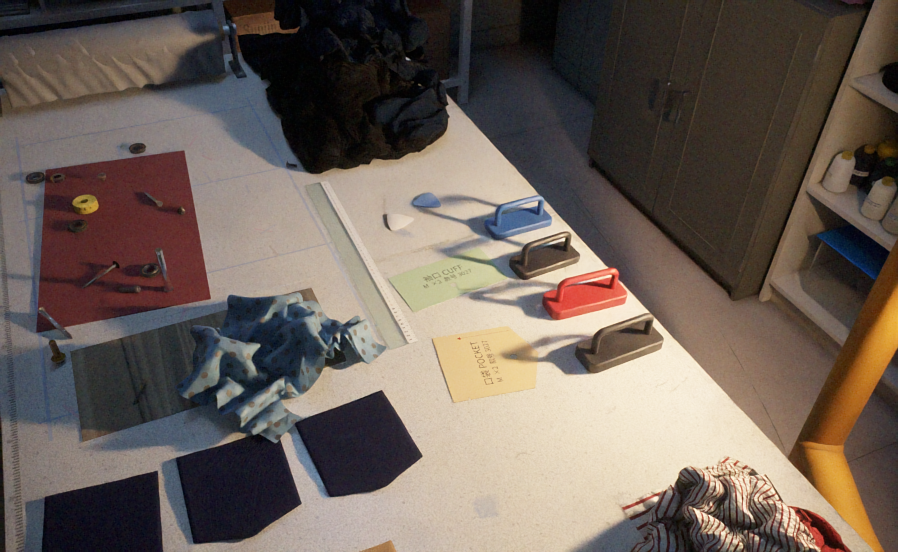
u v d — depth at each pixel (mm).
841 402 1580
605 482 1109
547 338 1317
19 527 1042
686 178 2613
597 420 1191
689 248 2754
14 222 1521
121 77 1863
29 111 1830
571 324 1344
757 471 1130
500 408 1203
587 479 1112
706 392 1238
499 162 1718
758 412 2243
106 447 1138
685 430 1181
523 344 1304
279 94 1898
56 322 1307
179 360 1263
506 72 3767
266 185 1633
